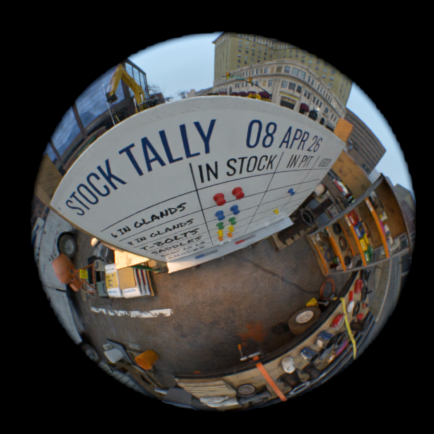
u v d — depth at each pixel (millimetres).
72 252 1002
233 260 1521
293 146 166
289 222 711
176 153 120
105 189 98
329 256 1330
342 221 1126
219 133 115
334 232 1116
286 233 1331
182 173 153
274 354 394
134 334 744
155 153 105
